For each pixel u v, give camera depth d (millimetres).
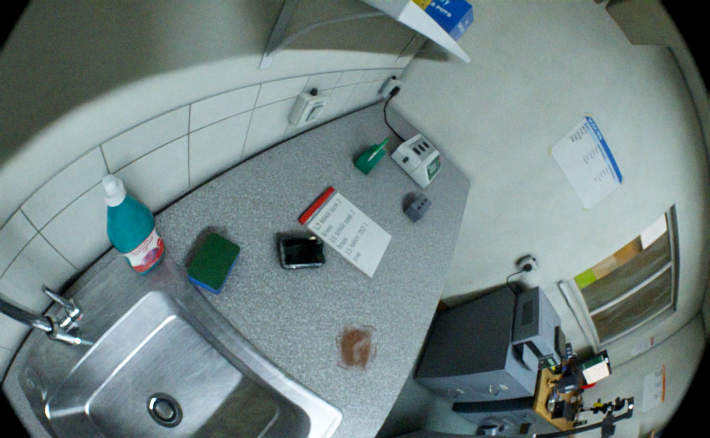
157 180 337
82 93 118
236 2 202
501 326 1114
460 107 980
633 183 567
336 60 530
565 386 901
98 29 83
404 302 557
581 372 1013
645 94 317
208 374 405
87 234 233
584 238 887
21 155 65
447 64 893
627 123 478
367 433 342
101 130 176
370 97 976
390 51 718
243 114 423
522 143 898
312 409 334
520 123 856
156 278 326
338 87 662
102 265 274
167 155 321
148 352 355
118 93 167
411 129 1119
